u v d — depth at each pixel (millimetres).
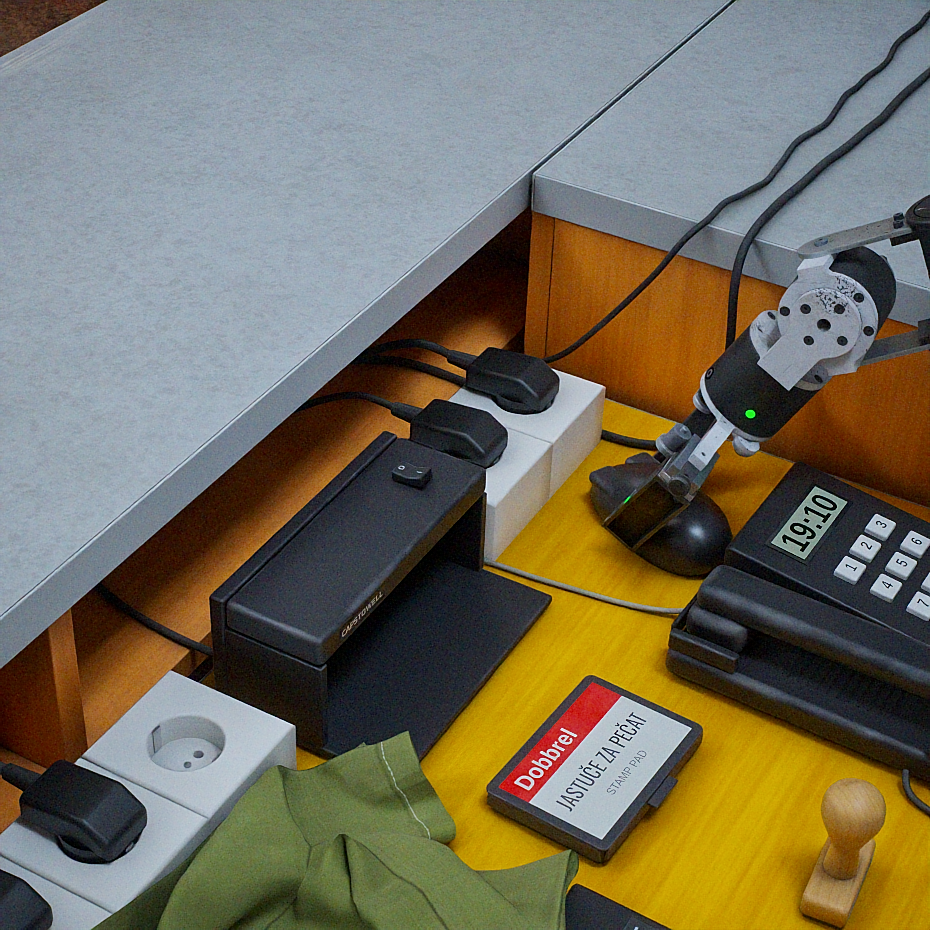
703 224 1193
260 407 1029
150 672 1066
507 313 1386
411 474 1073
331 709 1035
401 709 1037
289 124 1293
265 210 1195
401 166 1249
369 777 977
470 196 1218
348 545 1029
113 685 1056
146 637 1089
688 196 1227
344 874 909
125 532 947
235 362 1054
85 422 1003
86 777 907
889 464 1225
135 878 886
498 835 975
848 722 1021
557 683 1069
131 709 976
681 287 1235
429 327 1367
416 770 971
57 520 935
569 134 1294
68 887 881
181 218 1183
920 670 1001
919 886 956
